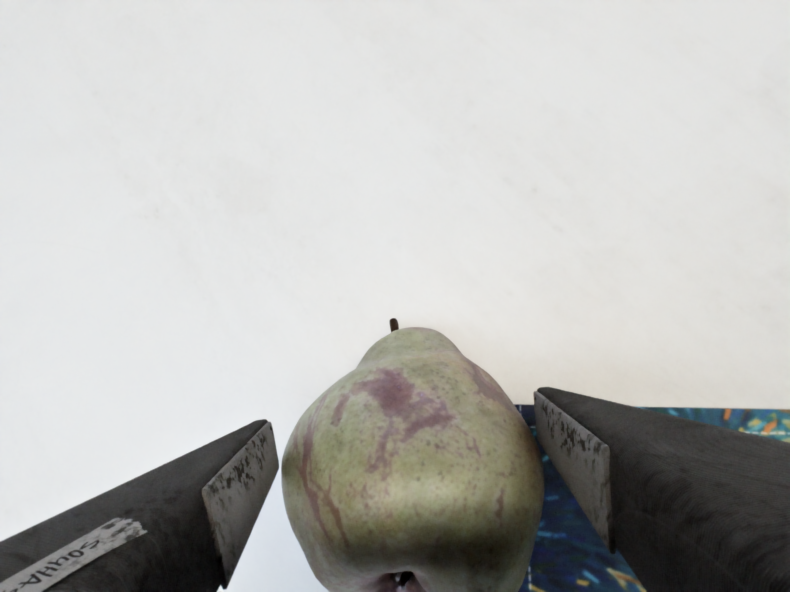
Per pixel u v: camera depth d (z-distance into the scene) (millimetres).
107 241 188
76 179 197
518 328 155
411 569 84
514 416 103
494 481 87
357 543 83
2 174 204
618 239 156
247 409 163
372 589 93
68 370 178
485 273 160
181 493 72
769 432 134
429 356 116
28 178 202
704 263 150
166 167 191
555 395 99
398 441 89
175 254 182
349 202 175
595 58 171
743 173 154
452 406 98
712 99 161
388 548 81
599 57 171
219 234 180
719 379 142
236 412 164
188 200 186
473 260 162
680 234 153
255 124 189
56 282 188
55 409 175
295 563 150
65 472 169
